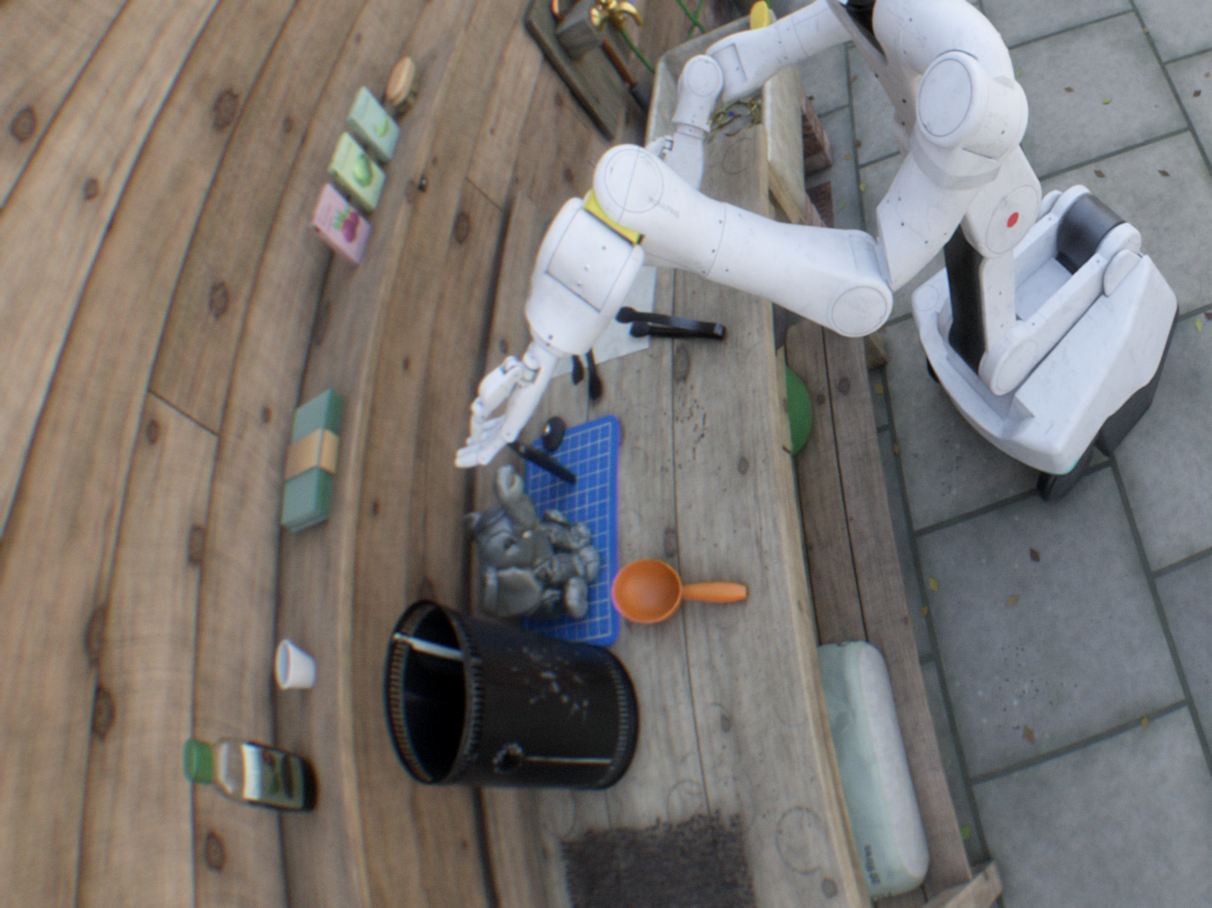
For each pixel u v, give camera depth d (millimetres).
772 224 735
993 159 792
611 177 573
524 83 1244
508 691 551
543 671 630
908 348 2035
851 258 794
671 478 962
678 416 1013
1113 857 1384
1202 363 1992
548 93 1348
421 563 682
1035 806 1444
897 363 2012
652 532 919
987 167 780
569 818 690
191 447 291
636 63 1866
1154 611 1670
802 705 811
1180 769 1483
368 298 584
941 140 718
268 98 492
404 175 683
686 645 843
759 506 945
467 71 1037
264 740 277
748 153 1275
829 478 1606
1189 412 1923
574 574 833
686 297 1121
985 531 1776
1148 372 1799
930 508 1806
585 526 893
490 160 1089
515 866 591
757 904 673
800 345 1782
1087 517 1791
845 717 1181
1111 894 1341
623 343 1077
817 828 732
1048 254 1740
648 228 600
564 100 1413
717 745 775
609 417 1006
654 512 934
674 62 1912
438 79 778
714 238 668
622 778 734
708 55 1109
